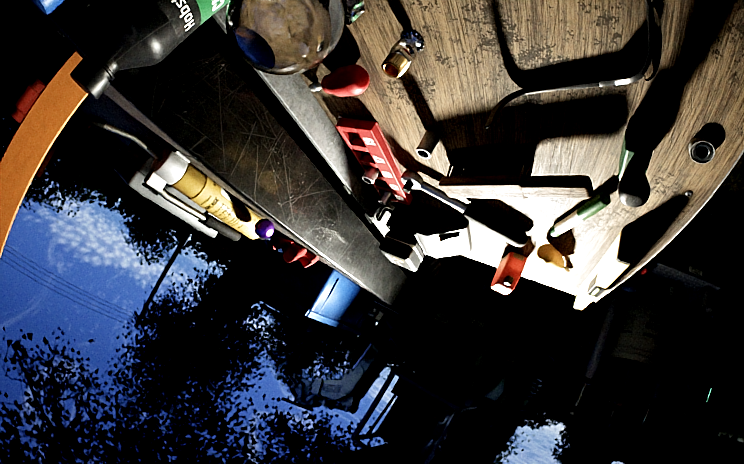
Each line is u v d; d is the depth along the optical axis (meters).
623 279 0.395
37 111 0.168
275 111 1.259
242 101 0.350
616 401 0.786
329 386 3.281
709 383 0.613
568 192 0.265
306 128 0.439
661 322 0.778
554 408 6.935
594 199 0.284
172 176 0.442
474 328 1.703
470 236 0.596
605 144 0.226
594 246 0.377
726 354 0.583
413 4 0.216
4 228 0.159
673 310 0.844
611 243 0.343
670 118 0.150
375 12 0.242
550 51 0.186
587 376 0.920
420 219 0.604
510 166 0.330
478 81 0.259
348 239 0.644
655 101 0.151
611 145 0.221
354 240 0.664
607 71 0.165
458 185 0.380
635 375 3.211
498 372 1.571
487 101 0.276
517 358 1.592
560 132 0.252
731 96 0.082
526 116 0.263
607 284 0.352
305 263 0.775
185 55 0.268
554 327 1.701
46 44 0.174
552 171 0.307
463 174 0.386
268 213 0.446
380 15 0.243
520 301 1.700
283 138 0.425
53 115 0.187
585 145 0.244
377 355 2.913
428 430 2.077
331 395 3.107
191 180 0.473
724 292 0.782
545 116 0.248
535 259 0.533
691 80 0.108
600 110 0.200
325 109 0.453
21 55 0.148
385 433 2.240
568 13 0.147
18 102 0.173
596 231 0.345
